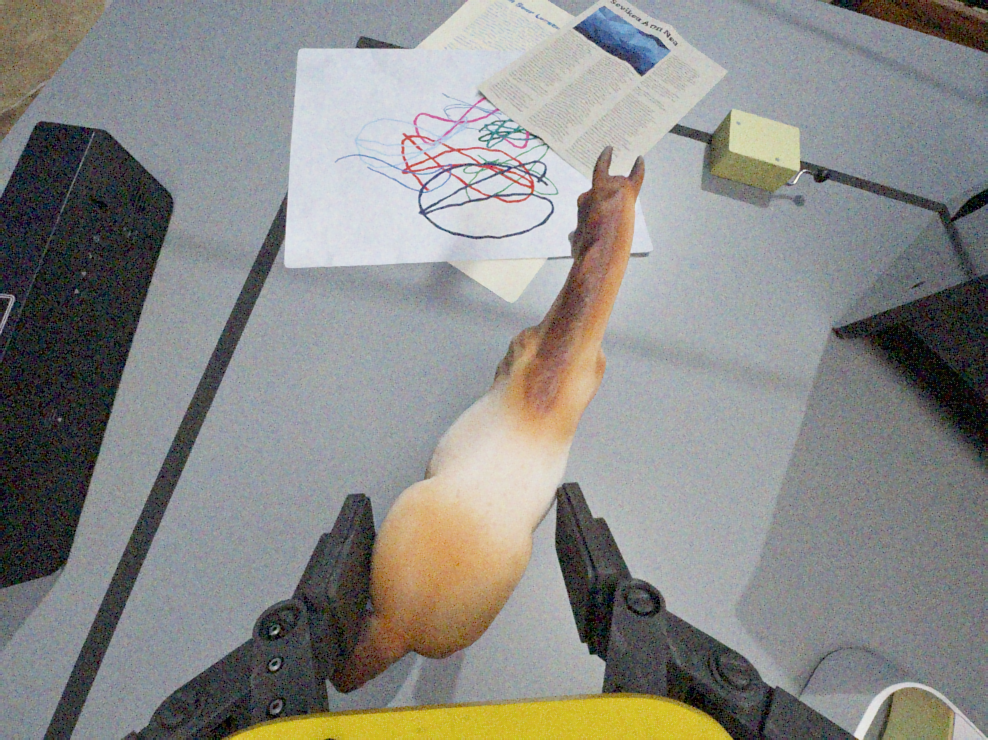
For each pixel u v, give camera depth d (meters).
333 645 0.100
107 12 0.320
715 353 0.281
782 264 0.309
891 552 0.251
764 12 0.400
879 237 0.327
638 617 0.089
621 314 0.283
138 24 0.319
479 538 0.115
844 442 0.270
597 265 0.120
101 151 0.215
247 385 0.244
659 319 0.284
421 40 0.342
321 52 0.327
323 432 0.240
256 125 0.300
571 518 0.119
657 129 0.336
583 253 0.126
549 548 0.233
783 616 0.234
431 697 0.207
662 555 0.238
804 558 0.245
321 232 0.278
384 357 0.257
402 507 0.121
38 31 1.425
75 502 0.211
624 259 0.124
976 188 0.323
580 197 0.145
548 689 0.213
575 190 0.309
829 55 0.390
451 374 0.258
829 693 0.212
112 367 0.231
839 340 0.294
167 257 0.263
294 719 0.067
